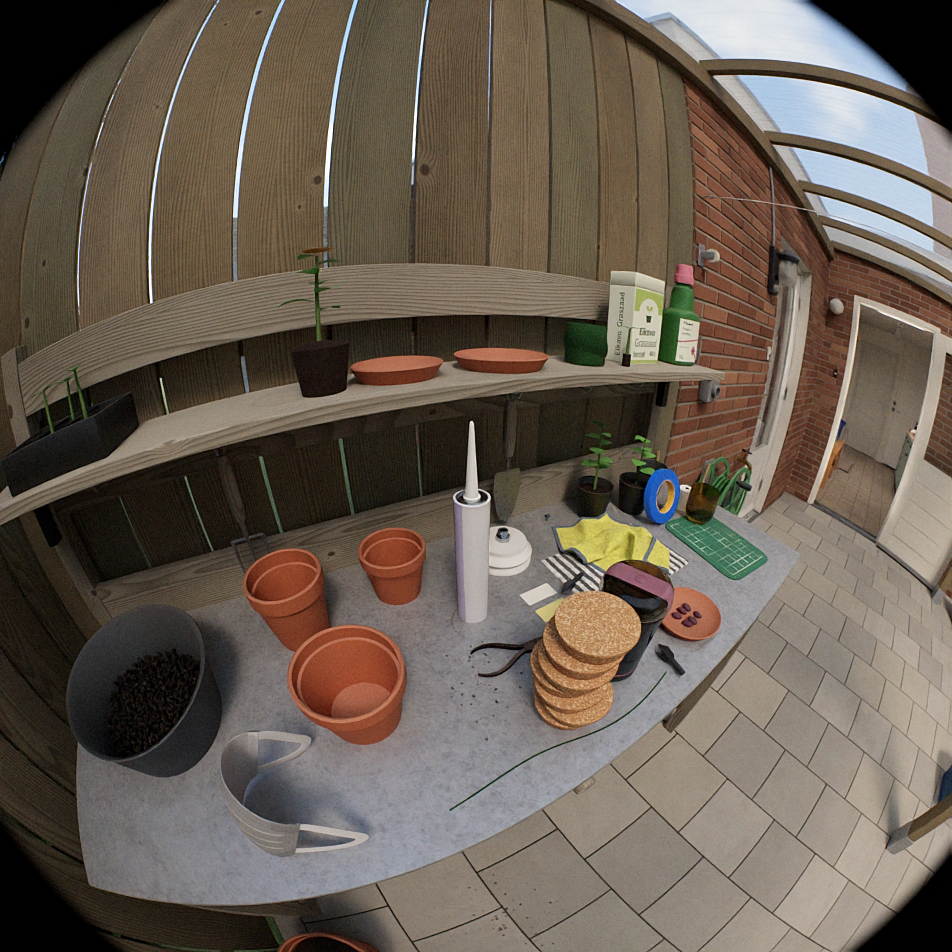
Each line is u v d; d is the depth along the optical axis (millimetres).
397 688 347
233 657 455
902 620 1240
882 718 776
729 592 603
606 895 580
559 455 937
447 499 733
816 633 1388
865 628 1306
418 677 471
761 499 2504
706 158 730
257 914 271
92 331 270
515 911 562
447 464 776
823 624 1429
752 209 950
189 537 537
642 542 718
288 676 341
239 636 494
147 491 460
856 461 3906
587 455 920
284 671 452
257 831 184
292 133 329
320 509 667
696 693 980
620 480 846
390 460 703
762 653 1362
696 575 654
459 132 454
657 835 744
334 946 312
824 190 932
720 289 1025
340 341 385
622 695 439
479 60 364
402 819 288
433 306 550
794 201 1126
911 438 2379
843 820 470
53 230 148
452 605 600
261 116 280
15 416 207
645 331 669
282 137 325
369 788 318
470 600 540
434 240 549
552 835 803
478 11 267
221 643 474
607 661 320
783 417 2177
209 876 152
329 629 410
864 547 2002
